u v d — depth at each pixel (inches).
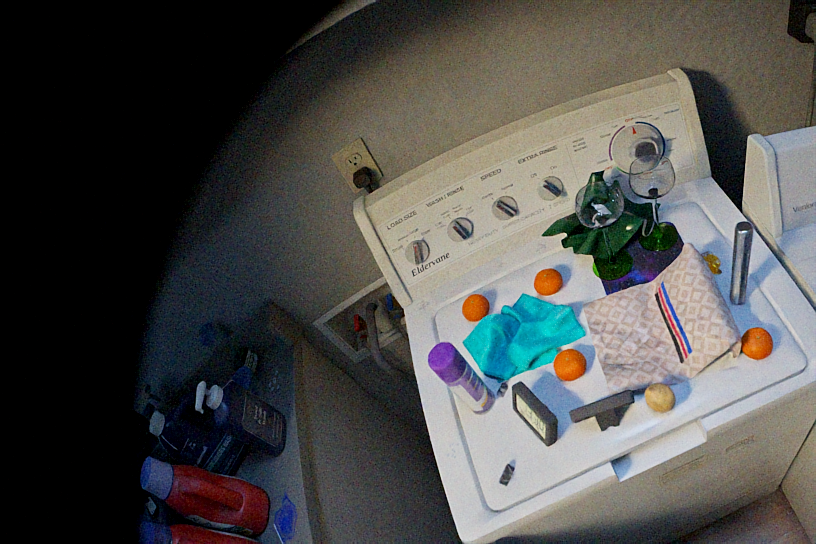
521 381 29.10
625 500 36.70
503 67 26.71
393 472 49.52
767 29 32.01
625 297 33.03
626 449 30.18
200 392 21.43
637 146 32.17
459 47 23.30
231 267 25.74
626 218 32.62
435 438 30.44
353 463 40.85
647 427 30.43
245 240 24.96
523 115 31.61
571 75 30.13
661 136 33.98
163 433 21.22
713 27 30.39
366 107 23.31
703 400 30.96
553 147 31.41
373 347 39.98
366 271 36.41
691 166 36.64
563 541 39.08
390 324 44.96
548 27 25.19
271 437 28.97
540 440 30.23
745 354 31.35
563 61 28.60
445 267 33.86
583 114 30.54
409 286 33.36
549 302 33.59
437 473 63.59
